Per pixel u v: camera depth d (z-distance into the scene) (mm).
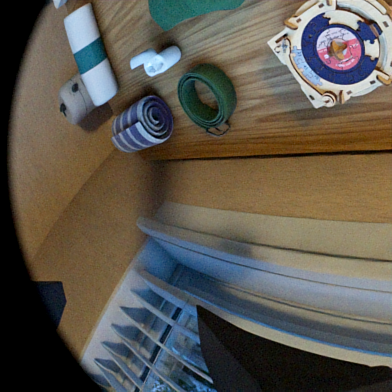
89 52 392
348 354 243
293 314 370
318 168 464
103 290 376
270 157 533
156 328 391
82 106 655
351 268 272
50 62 680
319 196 414
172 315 415
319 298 338
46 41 639
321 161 475
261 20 324
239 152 500
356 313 338
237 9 321
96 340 295
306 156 499
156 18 305
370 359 233
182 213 462
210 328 68
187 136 525
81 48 375
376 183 398
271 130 440
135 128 438
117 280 389
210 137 501
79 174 851
